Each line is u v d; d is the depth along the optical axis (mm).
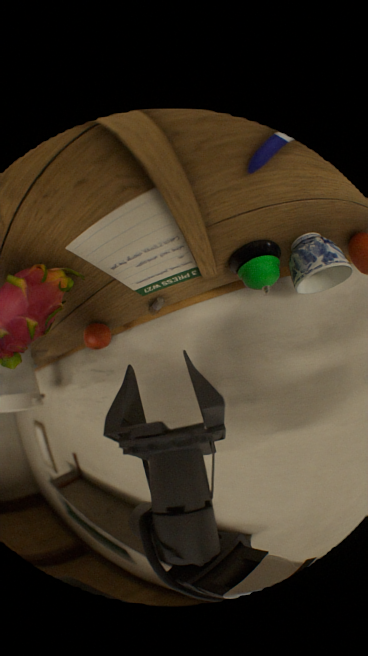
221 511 284
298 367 229
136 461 416
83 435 567
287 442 232
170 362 356
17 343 120
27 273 109
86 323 323
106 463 495
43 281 113
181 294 274
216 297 302
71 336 385
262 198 89
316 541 121
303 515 182
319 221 97
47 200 63
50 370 734
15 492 1300
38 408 912
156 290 243
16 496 1274
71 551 698
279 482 229
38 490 1665
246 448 270
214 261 172
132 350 415
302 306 222
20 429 1620
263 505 237
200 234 126
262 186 75
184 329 338
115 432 131
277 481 231
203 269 185
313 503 178
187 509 94
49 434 818
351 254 109
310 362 218
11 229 69
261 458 253
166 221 116
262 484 246
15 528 662
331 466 178
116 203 89
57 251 119
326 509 154
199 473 120
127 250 145
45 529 987
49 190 55
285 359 240
